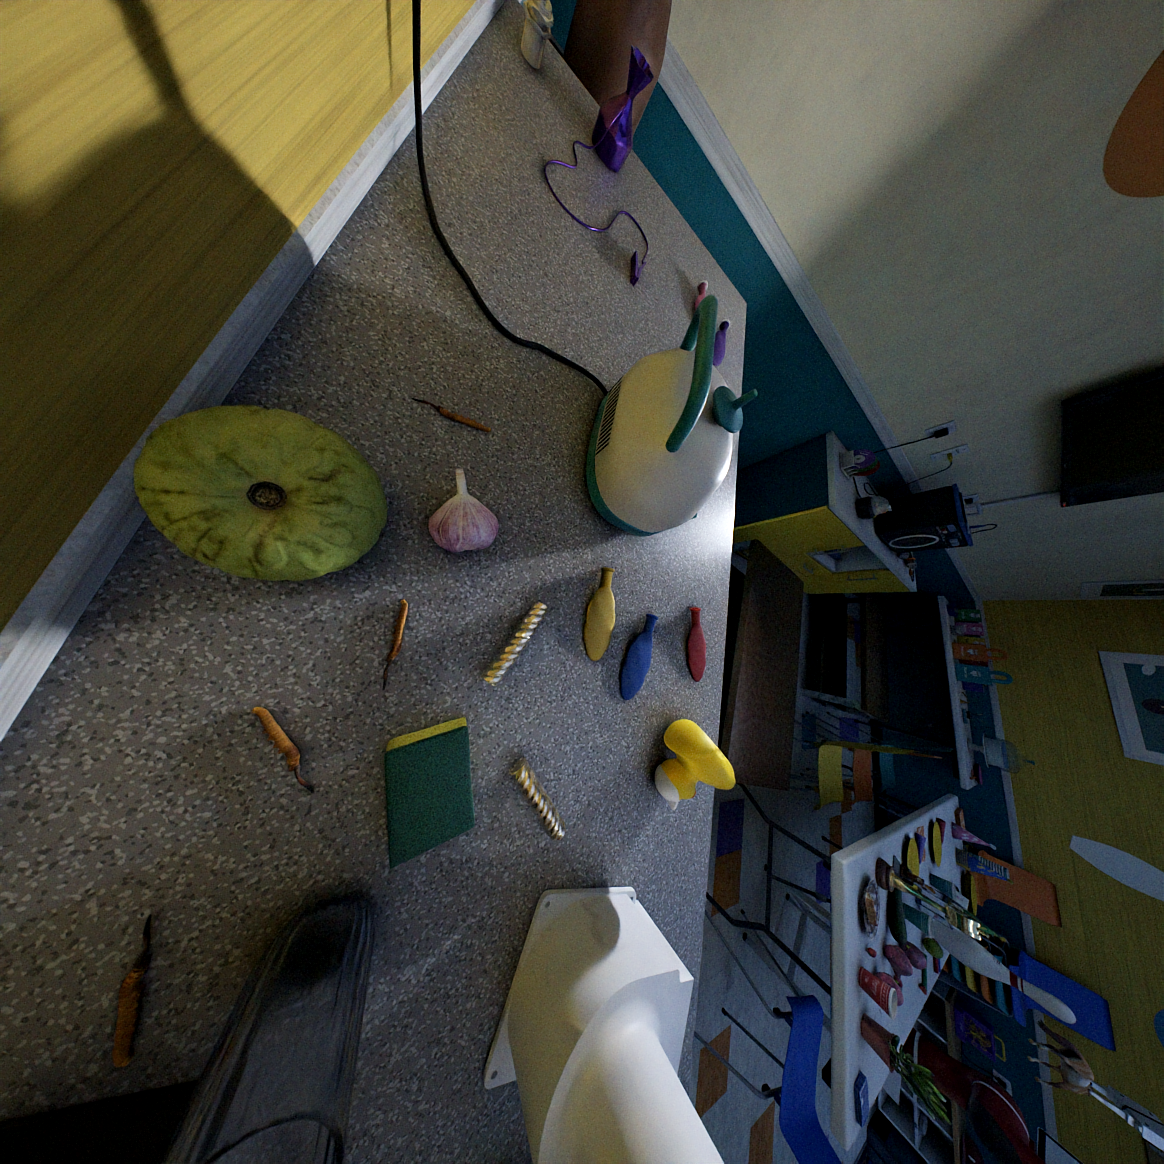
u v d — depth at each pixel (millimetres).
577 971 210
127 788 146
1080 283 737
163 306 140
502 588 264
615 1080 172
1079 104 523
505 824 241
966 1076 1120
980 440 1227
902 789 2901
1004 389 1019
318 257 216
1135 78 488
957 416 1151
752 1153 1527
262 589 181
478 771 235
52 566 131
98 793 141
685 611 396
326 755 188
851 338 979
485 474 268
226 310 170
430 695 223
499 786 242
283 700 180
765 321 989
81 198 104
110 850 141
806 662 2549
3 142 85
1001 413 1100
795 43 535
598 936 232
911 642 3163
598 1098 168
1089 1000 1847
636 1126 155
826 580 2107
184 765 156
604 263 395
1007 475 1365
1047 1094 1894
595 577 321
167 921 147
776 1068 1712
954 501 1316
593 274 380
